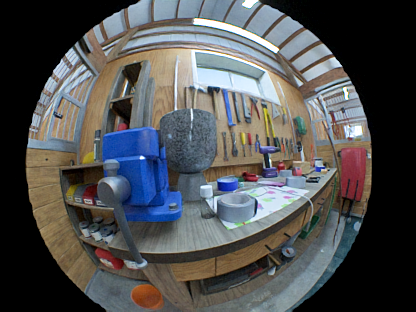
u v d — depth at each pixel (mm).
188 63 720
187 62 717
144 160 117
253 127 811
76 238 274
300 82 1494
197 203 367
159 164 186
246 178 649
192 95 709
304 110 1105
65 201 281
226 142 761
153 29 720
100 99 568
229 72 1040
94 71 411
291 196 277
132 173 111
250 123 807
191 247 149
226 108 754
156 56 653
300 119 937
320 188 245
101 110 582
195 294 300
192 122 338
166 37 805
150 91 586
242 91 818
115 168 87
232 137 762
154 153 129
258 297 213
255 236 164
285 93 983
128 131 118
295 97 1051
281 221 180
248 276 378
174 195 256
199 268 174
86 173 564
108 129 402
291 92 1031
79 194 388
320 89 605
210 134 376
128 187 99
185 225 225
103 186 72
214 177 773
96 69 425
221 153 754
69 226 256
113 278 305
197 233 192
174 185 719
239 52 960
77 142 506
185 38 867
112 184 76
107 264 363
